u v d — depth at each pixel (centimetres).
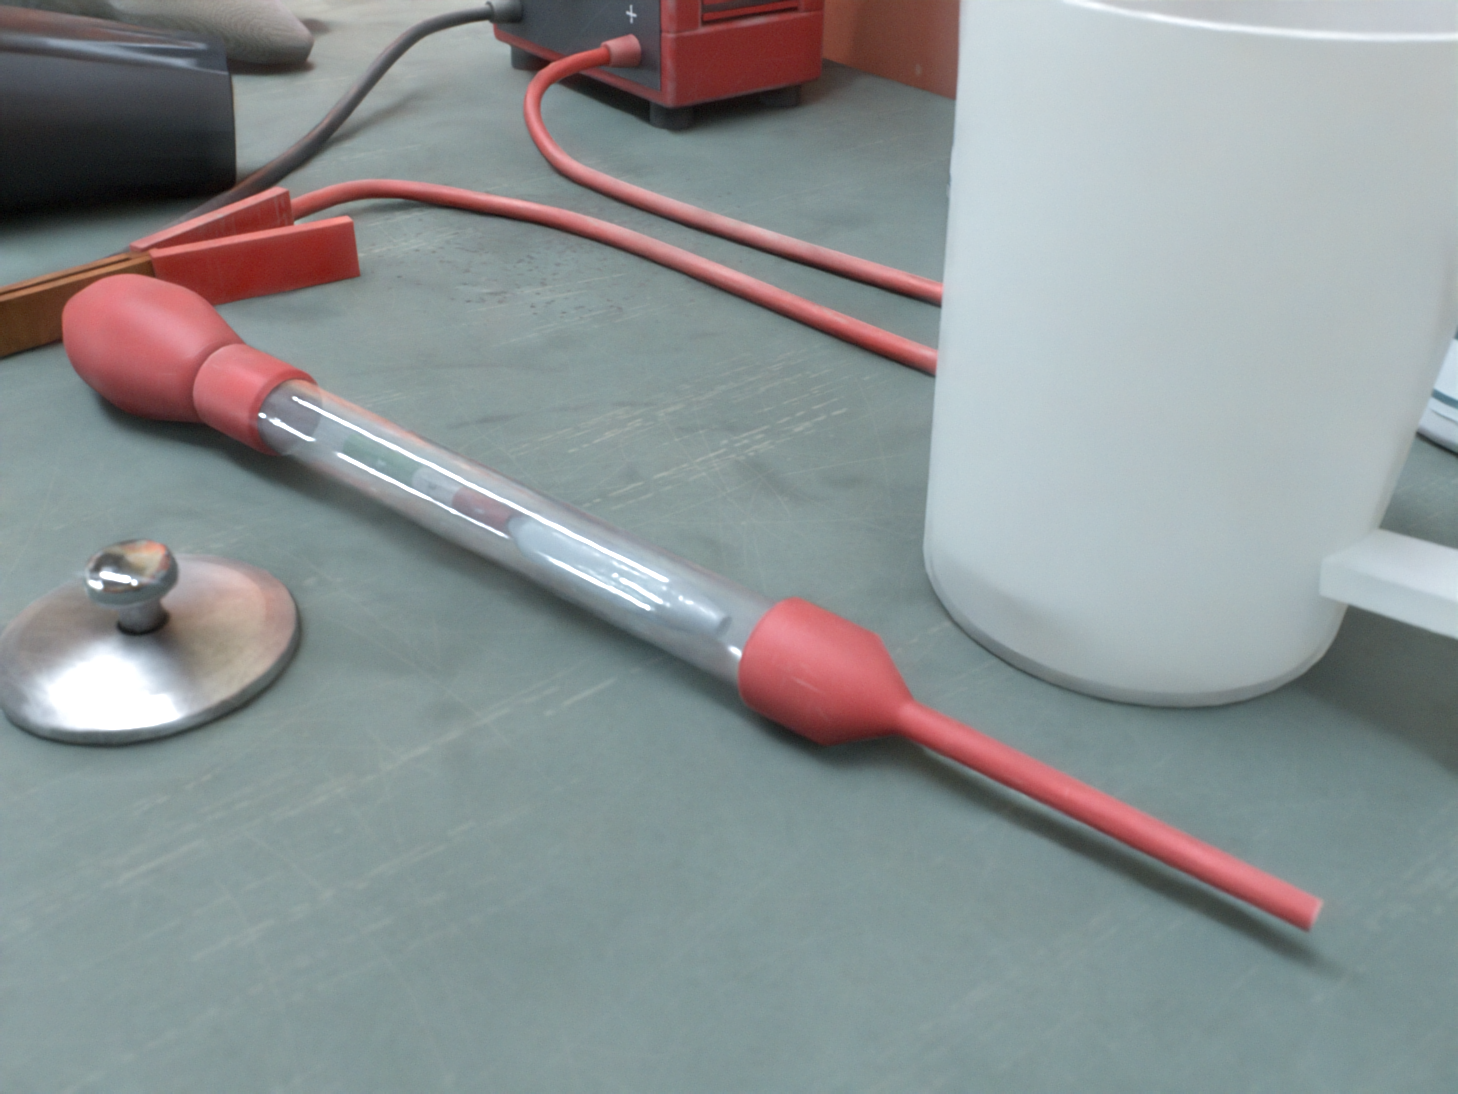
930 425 42.4
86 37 52.5
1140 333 26.2
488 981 24.4
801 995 24.3
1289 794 28.9
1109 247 25.7
